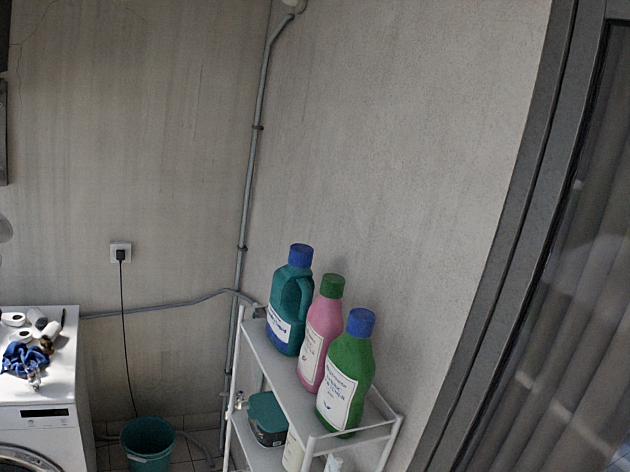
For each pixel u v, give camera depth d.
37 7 1.290
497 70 0.657
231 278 2.001
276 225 1.540
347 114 1.097
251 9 1.585
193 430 2.235
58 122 1.472
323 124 1.217
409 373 0.867
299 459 1.098
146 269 1.825
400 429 0.887
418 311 0.848
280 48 1.517
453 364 0.759
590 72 0.519
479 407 0.711
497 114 0.663
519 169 0.632
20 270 1.607
